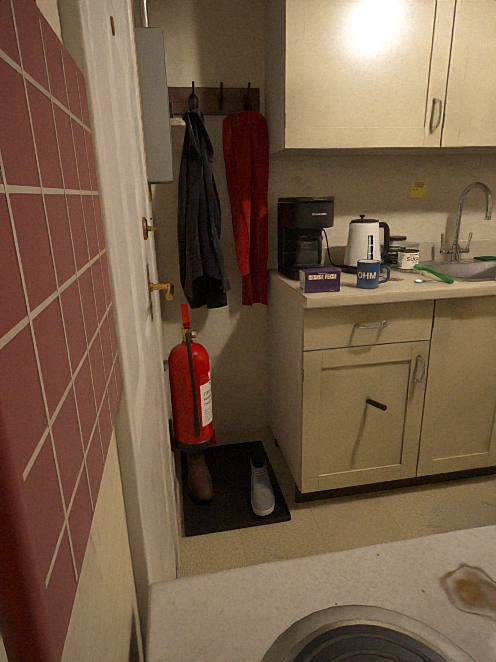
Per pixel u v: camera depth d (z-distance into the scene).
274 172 1.888
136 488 0.393
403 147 1.646
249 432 2.239
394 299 1.496
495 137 1.690
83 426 0.138
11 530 0.081
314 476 1.699
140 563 0.418
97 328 0.176
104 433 0.174
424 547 0.435
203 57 1.710
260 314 2.069
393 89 1.575
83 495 0.131
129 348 0.591
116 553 0.333
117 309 0.344
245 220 1.818
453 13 1.530
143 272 1.062
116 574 0.327
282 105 1.545
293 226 1.680
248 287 1.933
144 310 0.955
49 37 0.134
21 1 0.108
